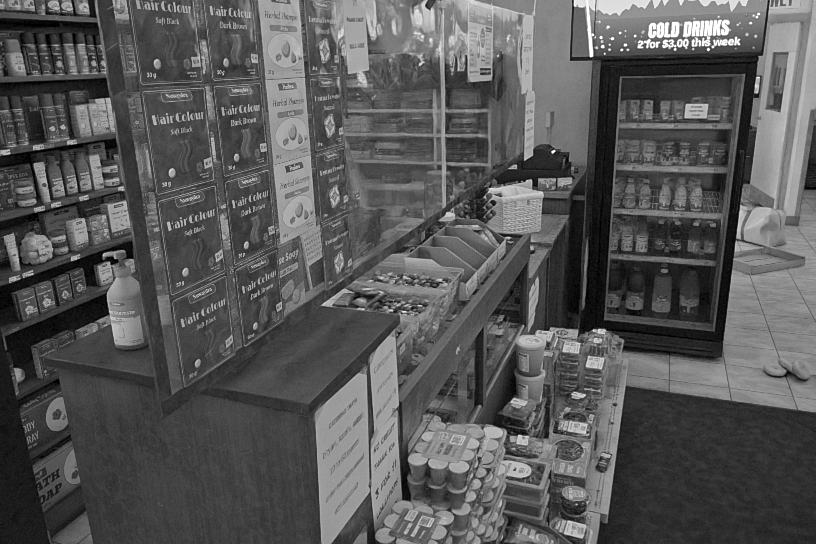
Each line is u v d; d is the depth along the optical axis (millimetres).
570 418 2563
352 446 1210
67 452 2633
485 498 1717
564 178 3805
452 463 1430
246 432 1096
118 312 1206
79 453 1271
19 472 2225
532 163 3921
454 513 1446
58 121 2523
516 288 2817
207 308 920
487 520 1745
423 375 1550
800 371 3595
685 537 2471
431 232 2759
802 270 5421
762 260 5688
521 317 2825
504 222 3339
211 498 1173
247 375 1115
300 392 1052
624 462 2935
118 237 2820
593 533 2061
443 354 1691
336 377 1102
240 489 1140
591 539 2036
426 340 2117
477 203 2634
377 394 1301
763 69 8987
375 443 1310
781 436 3097
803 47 6513
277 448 1081
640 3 3435
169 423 1156
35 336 2680
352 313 1376
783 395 3474
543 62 4564
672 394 3506
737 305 4718
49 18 2384
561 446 2325
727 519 2559
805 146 6563
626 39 3508
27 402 2498
